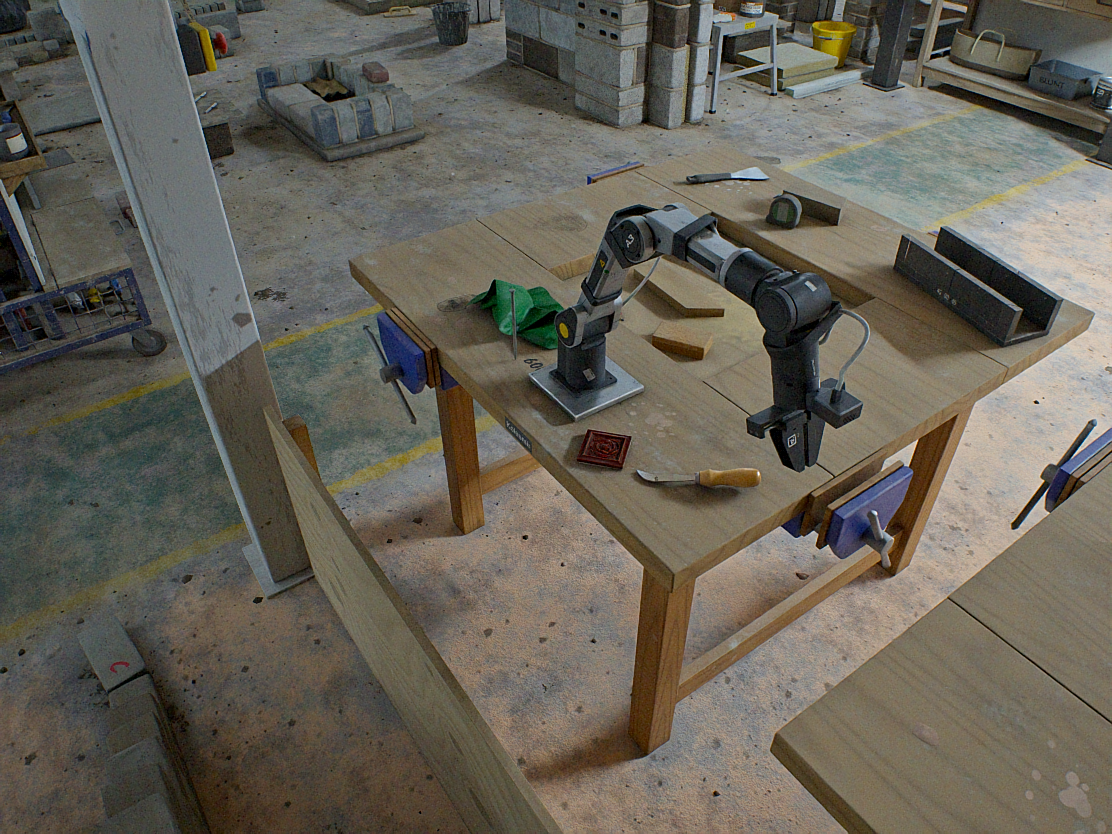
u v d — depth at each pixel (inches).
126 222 153.67
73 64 239.84
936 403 55.89
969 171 168.46
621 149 177.85
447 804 67.52
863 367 59.21
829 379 41.30
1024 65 192.88
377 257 72.75
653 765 70.03
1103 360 115.65
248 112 200.68
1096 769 35.37
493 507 94.35
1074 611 42.14
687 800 67.57
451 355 60.86
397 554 88.95
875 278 69.13
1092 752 36.00
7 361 105.45
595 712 74.06
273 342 121.10
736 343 64.82
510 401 56.53
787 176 85.75
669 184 84.26
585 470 51.09
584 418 55.02
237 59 237.76
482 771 51.26
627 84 182.22
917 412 55.15
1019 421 105.21
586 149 178.01
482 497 95.62
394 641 59.92
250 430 73.56
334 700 75.16
